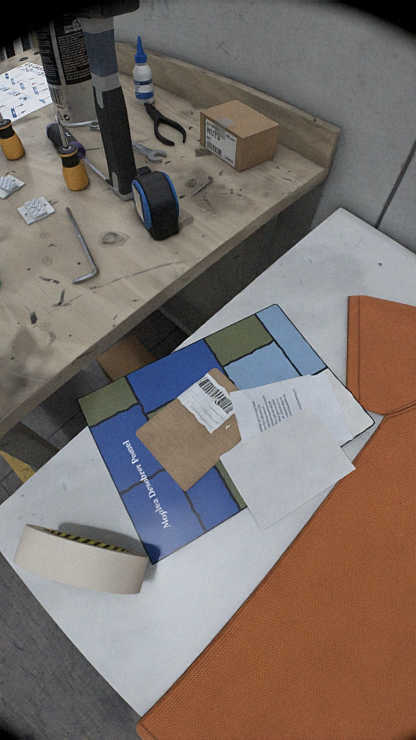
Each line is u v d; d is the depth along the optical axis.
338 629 0.322
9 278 0.416
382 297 0.502
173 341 1.391
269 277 0.508
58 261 0.429
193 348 0.452
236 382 0.434
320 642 0.316
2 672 0.894
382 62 0.384
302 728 0.283
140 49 0.519
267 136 0.494
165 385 0.428
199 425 0.405
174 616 0.326
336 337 0.469
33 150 0.534
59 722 0.848
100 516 0.363
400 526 0.365
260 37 0.461
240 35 0.478
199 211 0.476
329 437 0.406
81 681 0.905
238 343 0.458
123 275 0.422
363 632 0.320
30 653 0.926
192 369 0.439
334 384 0.434
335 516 0.367
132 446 0.395
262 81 0.518
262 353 0.453
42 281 0.415
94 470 0.382
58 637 0.951
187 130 0.566
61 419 1.236
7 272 0.420
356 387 0.433
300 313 0.483
